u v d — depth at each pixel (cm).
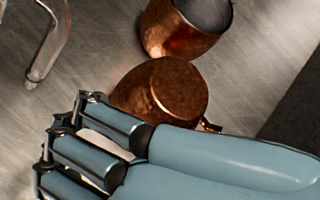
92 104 21.2
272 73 61.8
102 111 20.5
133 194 17.8
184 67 41.1
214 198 16.8
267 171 16.5
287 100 190.7
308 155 17.0
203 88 41.3
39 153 40.8
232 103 55.6
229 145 17.2
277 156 16.8
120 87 41.6
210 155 17.1
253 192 16.7
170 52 47.8
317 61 213.0
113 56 49.3
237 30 61.6
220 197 16.8
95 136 44.3
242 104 56.4
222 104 54.7
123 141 19.0
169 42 46.5
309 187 16.1
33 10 46.4
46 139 22.8
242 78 58.3
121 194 18.1
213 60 56.9
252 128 55.7
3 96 41.2
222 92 55.5
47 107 42.9
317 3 74.8
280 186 16.4
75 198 21.0
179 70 40.7
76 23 48.5
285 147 17.2
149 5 47.8
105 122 20.1
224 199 16.7
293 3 71.2
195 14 53.8
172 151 17.5
